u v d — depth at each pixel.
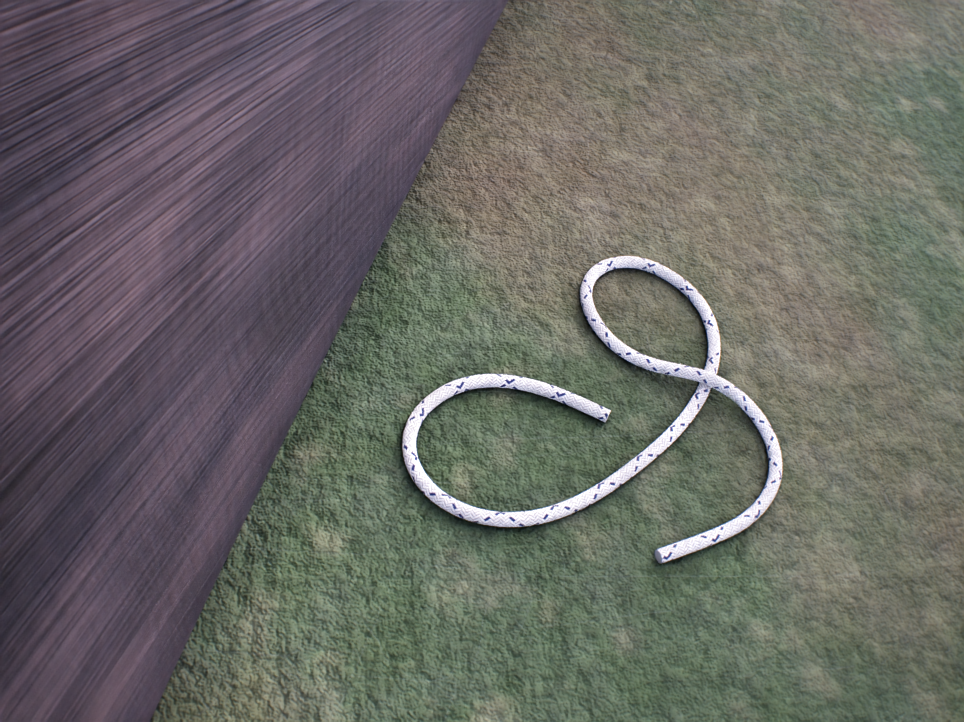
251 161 0.412
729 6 1.014
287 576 0.564
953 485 0.667
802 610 0.593
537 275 0.735
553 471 0.633
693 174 0.832
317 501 0.597
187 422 0.432
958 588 0.616
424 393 0.656
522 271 0.736
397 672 0.538
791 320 0.743
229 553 0.568
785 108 0.913
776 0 1.038
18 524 0.299
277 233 0.478
